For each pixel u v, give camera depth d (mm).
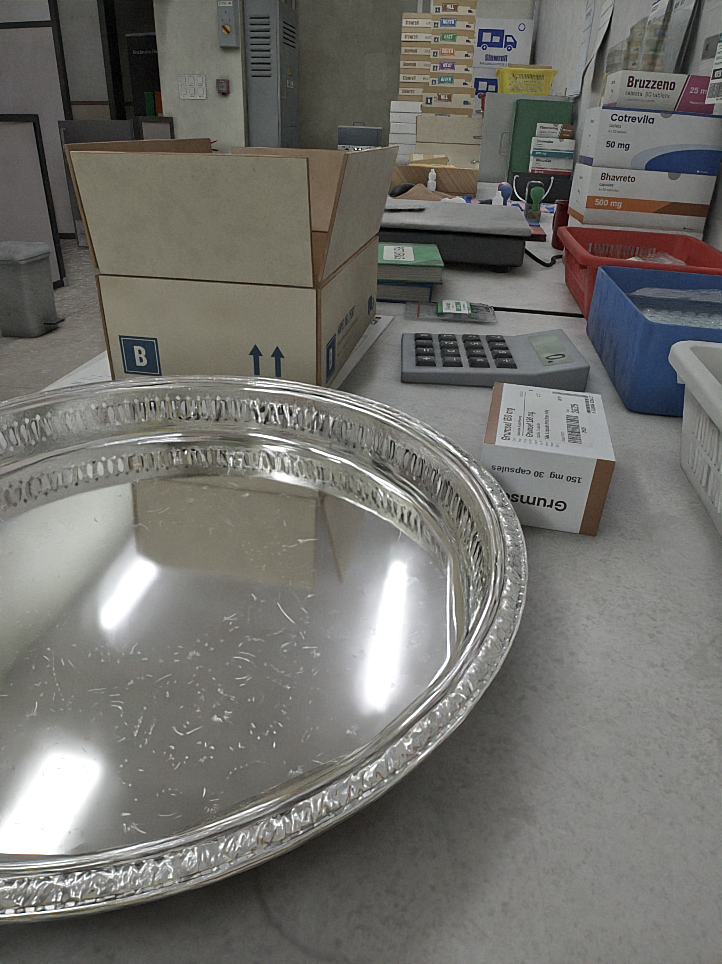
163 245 422
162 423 404
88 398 381
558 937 160
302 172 376
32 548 298
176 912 162
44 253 2905
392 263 718
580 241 849
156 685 229
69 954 152
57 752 202
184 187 394
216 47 4716
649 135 810
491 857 179
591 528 323
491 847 181
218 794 192
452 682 192
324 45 5687
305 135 6102
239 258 419
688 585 292
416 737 172
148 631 253
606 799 196
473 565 278
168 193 398
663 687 237
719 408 299
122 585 277
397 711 223
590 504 317
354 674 237
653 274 616
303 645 250
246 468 374
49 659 237
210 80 4840
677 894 170
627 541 322
